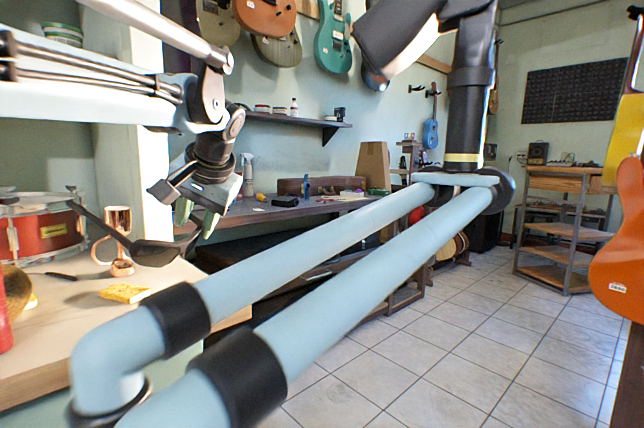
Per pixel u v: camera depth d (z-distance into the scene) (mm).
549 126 3716
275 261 141
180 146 1588
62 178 993
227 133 406
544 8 3634
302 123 1975
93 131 989
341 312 103
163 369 463
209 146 421
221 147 425
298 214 1437
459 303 2341
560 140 3656
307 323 94
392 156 2834
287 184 1737
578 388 1489
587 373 1597
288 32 1547
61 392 382
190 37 242
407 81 2823
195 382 73
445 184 249
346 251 1833
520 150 3951
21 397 333
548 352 1765
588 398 1428
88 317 454
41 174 958
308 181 1688
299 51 1827
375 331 1938
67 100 185
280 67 1789
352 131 2430
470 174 247
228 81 1708
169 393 71
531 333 1956
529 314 2198
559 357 1722
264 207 1443
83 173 1027
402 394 1426
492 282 2758
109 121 228
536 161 3671
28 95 164
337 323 101
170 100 268
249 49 1763
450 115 258
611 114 3317
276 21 1494
